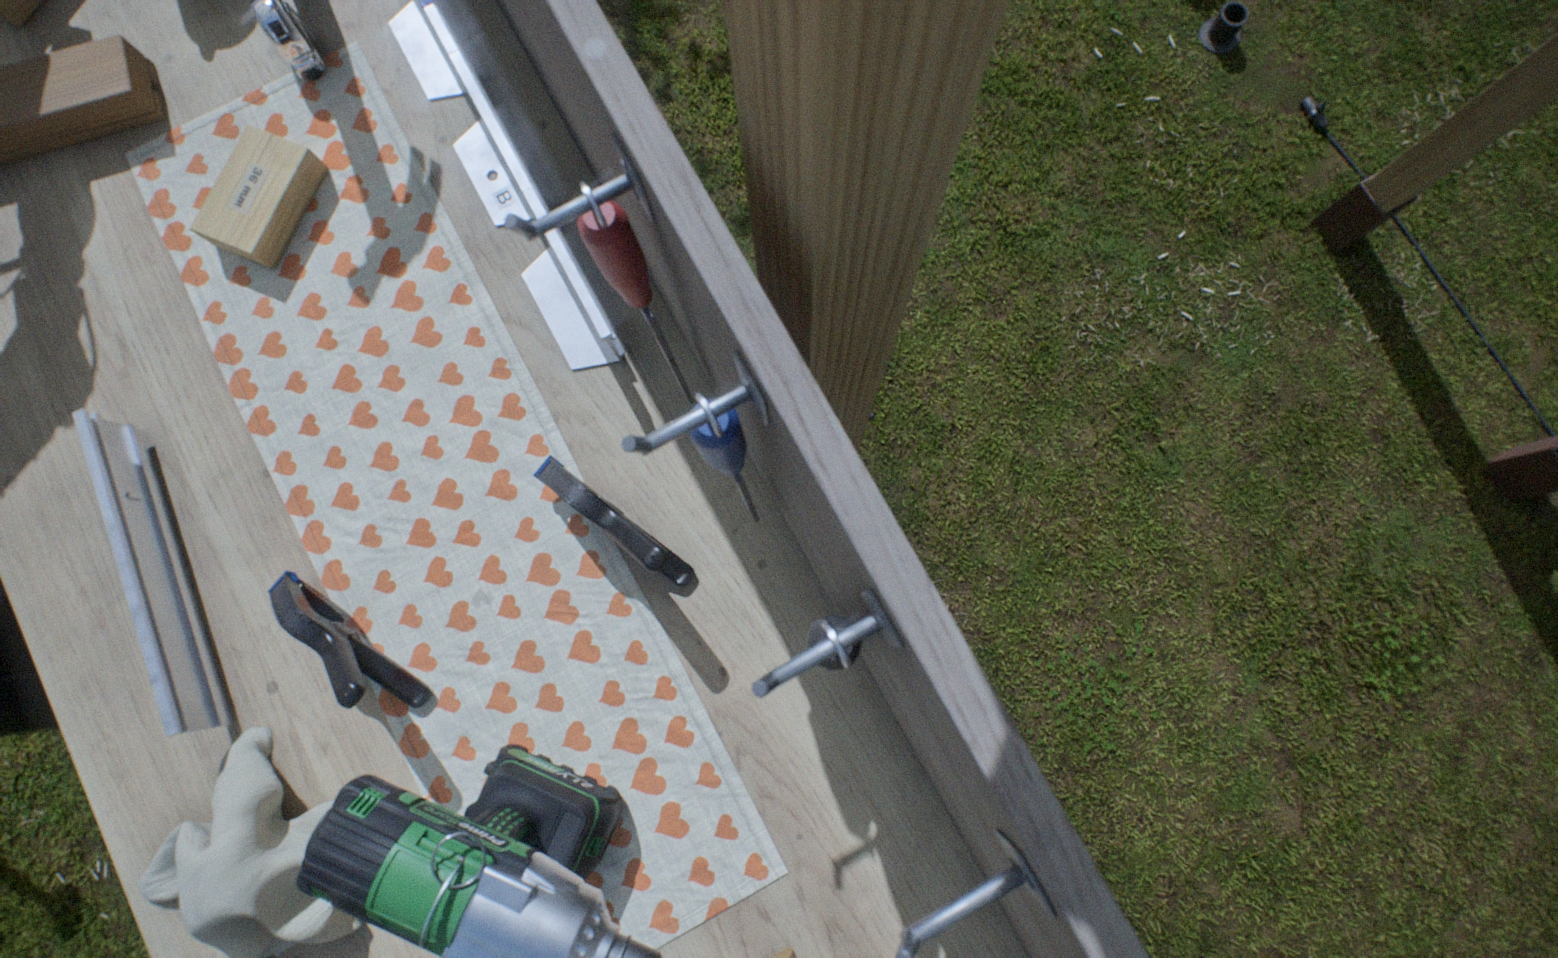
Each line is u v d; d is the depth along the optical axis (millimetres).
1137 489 1632
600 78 356
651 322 522
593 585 761
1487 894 1511
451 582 762
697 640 753
